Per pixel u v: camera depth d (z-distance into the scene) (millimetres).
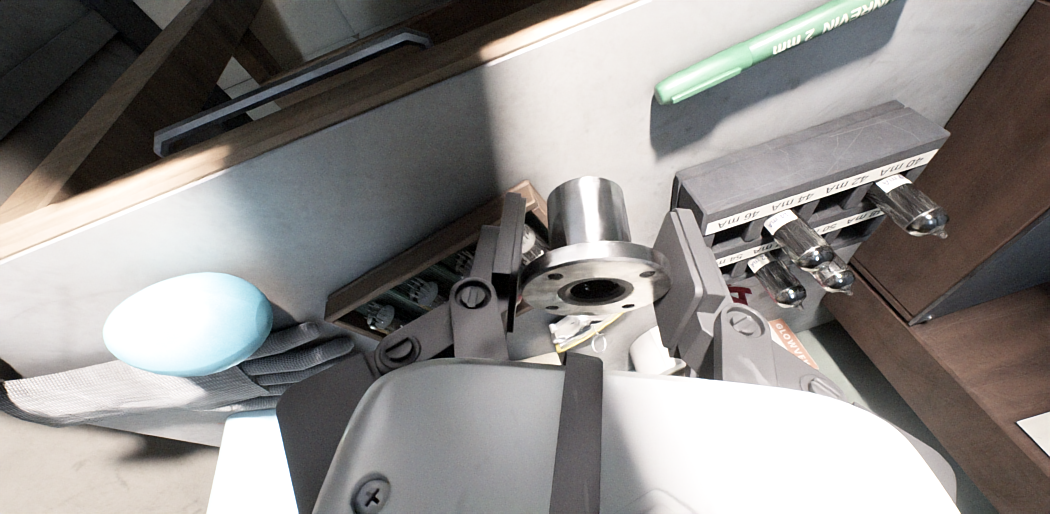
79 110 590
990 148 269
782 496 57
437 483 55
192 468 564
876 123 249
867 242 406
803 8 194
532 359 444
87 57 622
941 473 82
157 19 771
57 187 314
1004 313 380
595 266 107
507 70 184
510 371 69
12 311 225
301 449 77
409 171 215
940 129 235
